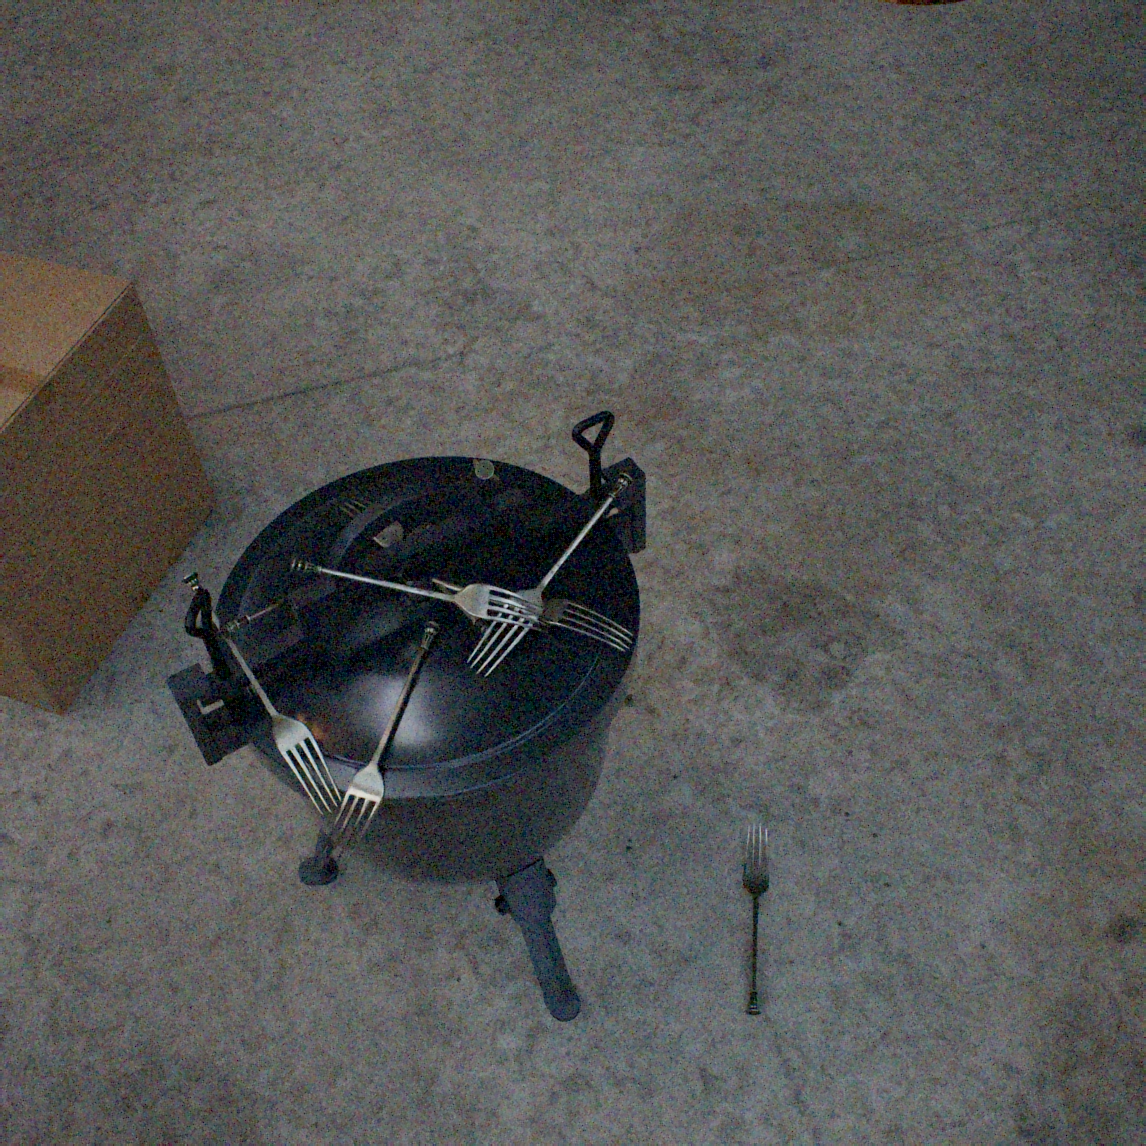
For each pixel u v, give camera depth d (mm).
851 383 1513
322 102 1979
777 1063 1050
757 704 1258
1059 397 1471
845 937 1109
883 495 1405
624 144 1844
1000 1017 1056
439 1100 1055
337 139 1914
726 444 1471
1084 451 1419
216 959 1146
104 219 1842
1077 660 1257
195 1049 1098
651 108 1893
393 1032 1093
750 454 1459
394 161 1867
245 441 1542
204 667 1343
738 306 1612
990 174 1729
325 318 1668
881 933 1108
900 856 1149
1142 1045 1034
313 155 1894
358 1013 1105
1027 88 1841
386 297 1683
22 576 1206
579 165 1822
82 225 1838
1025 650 1269
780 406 1501
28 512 1191
